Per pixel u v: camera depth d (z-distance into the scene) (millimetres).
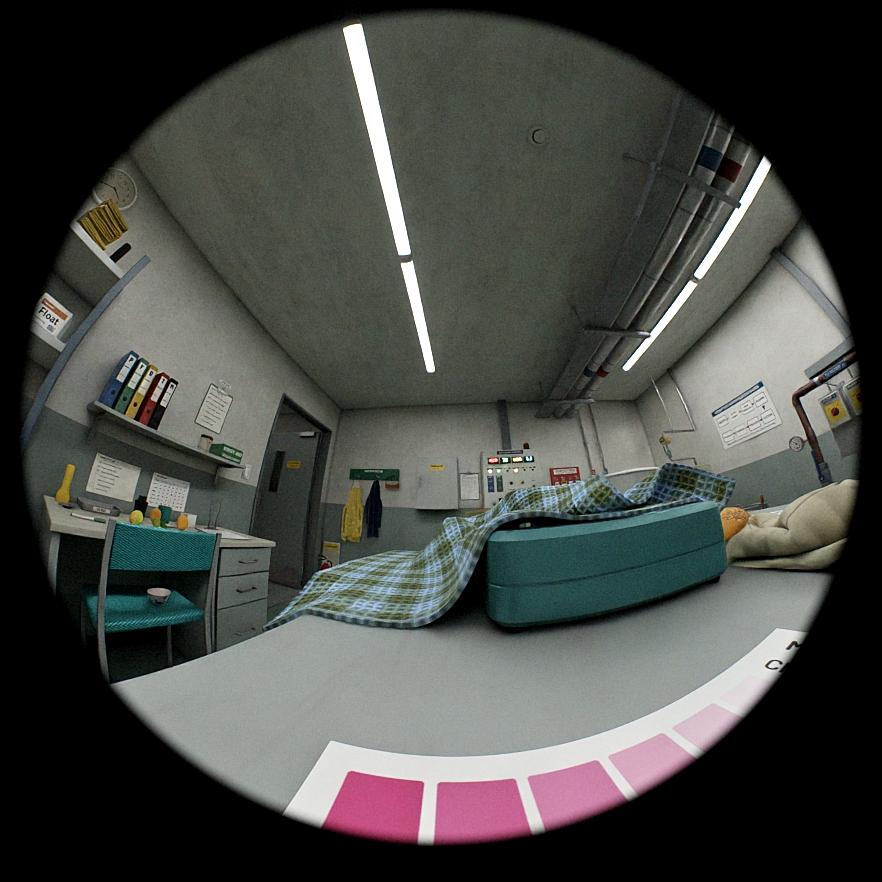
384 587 159
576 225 966
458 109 506
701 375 1587
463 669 61
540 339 1890
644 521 97
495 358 2165
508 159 703
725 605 50
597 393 2659
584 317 1604
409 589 159
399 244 1119
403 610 115
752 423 1046
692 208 529
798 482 609
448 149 680
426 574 208
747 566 69
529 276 1338
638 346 1802
